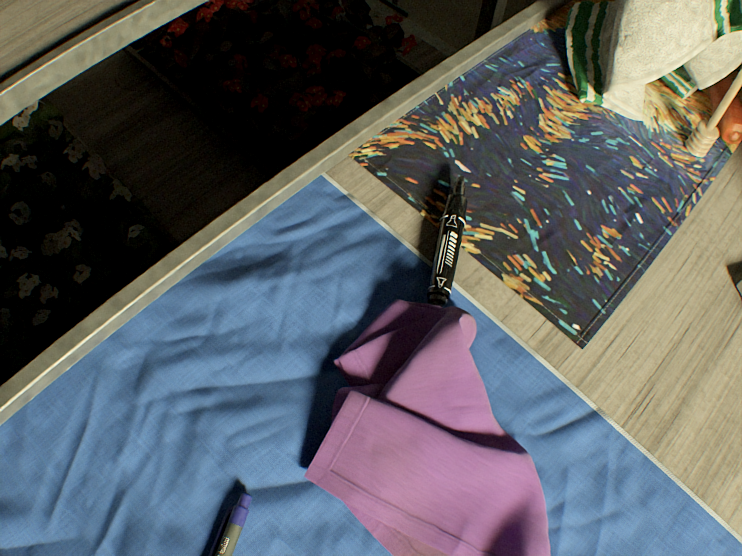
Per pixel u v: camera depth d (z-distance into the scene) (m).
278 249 0.396
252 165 0.996
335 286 0.385
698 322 0.386
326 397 0.350
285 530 0.312
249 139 1.024
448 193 0.425
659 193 0.437
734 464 0.338
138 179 0.973
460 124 0.458
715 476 0.334
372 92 0.974
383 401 0.334
